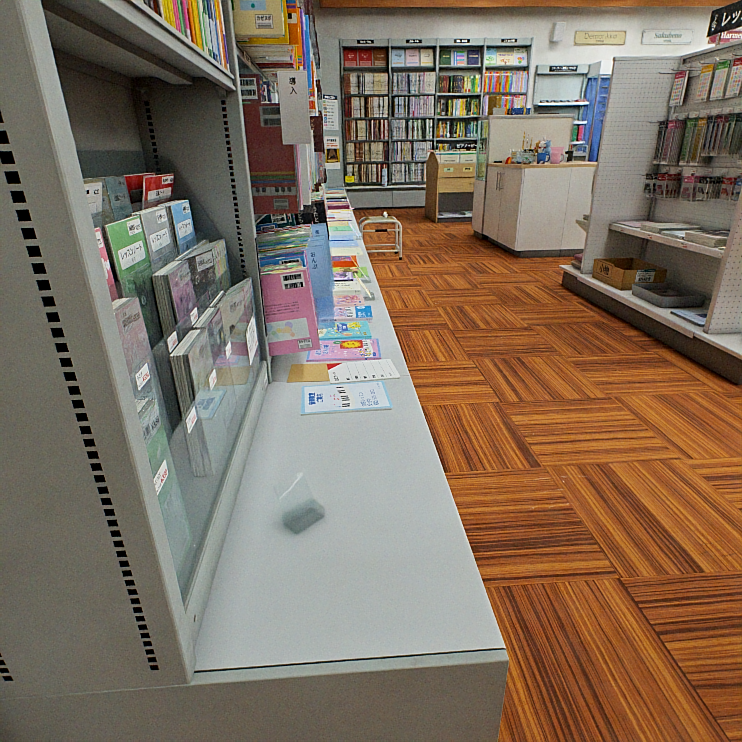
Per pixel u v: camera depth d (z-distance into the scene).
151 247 0.855
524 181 4.337
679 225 2.842
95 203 0.718
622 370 2.235
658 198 3.156
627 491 1.446
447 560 0.720
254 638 0.610
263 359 1.259
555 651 0.989
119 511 0.458
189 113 1.028
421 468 0.931
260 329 1.227
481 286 3.673
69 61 0.759
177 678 0.554
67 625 0.511
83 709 0.562
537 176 4.328
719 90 2.560
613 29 8.487
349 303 1.904
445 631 0.614
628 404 1.937
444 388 2.099
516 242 4.550
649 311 2.597
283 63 1.348
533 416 1.864
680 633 1.021
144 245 0.815
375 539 0.762
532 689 0.920
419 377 2.207
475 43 8.250
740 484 1.466
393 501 0.845
